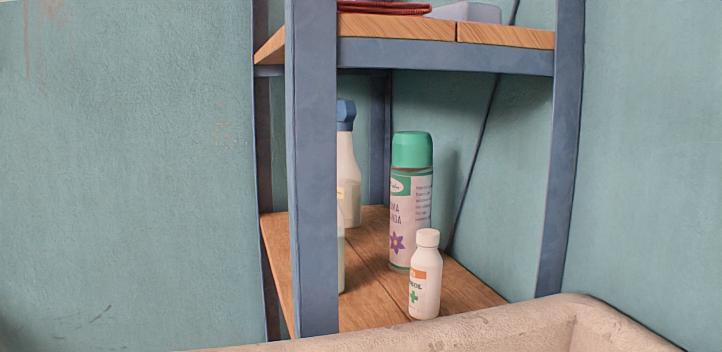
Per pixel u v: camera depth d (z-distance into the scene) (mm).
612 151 413
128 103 897
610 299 423
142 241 970
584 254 460
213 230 1013
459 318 398
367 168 1087
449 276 679
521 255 575
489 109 621
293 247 405
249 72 958
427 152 652
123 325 997
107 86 875
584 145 451
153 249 982
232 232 1027
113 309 982
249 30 937
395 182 668
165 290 1010
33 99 831
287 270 699
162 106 920
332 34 360
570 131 450
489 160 638
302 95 365
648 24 352
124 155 918
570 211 474
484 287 640
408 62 388
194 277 1024
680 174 337
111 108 888
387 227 911
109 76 872
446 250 778
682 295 338
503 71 416
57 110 853
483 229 666
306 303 408
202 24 905
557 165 455
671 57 334
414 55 388
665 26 335
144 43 879
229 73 946
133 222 955
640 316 384
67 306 947
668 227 352
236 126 977
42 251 904
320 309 413
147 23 871
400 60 386
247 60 951
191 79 926
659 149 357
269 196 1001
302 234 392
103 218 933
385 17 373
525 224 564
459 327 386
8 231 870
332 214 395
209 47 921
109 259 956
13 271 890
